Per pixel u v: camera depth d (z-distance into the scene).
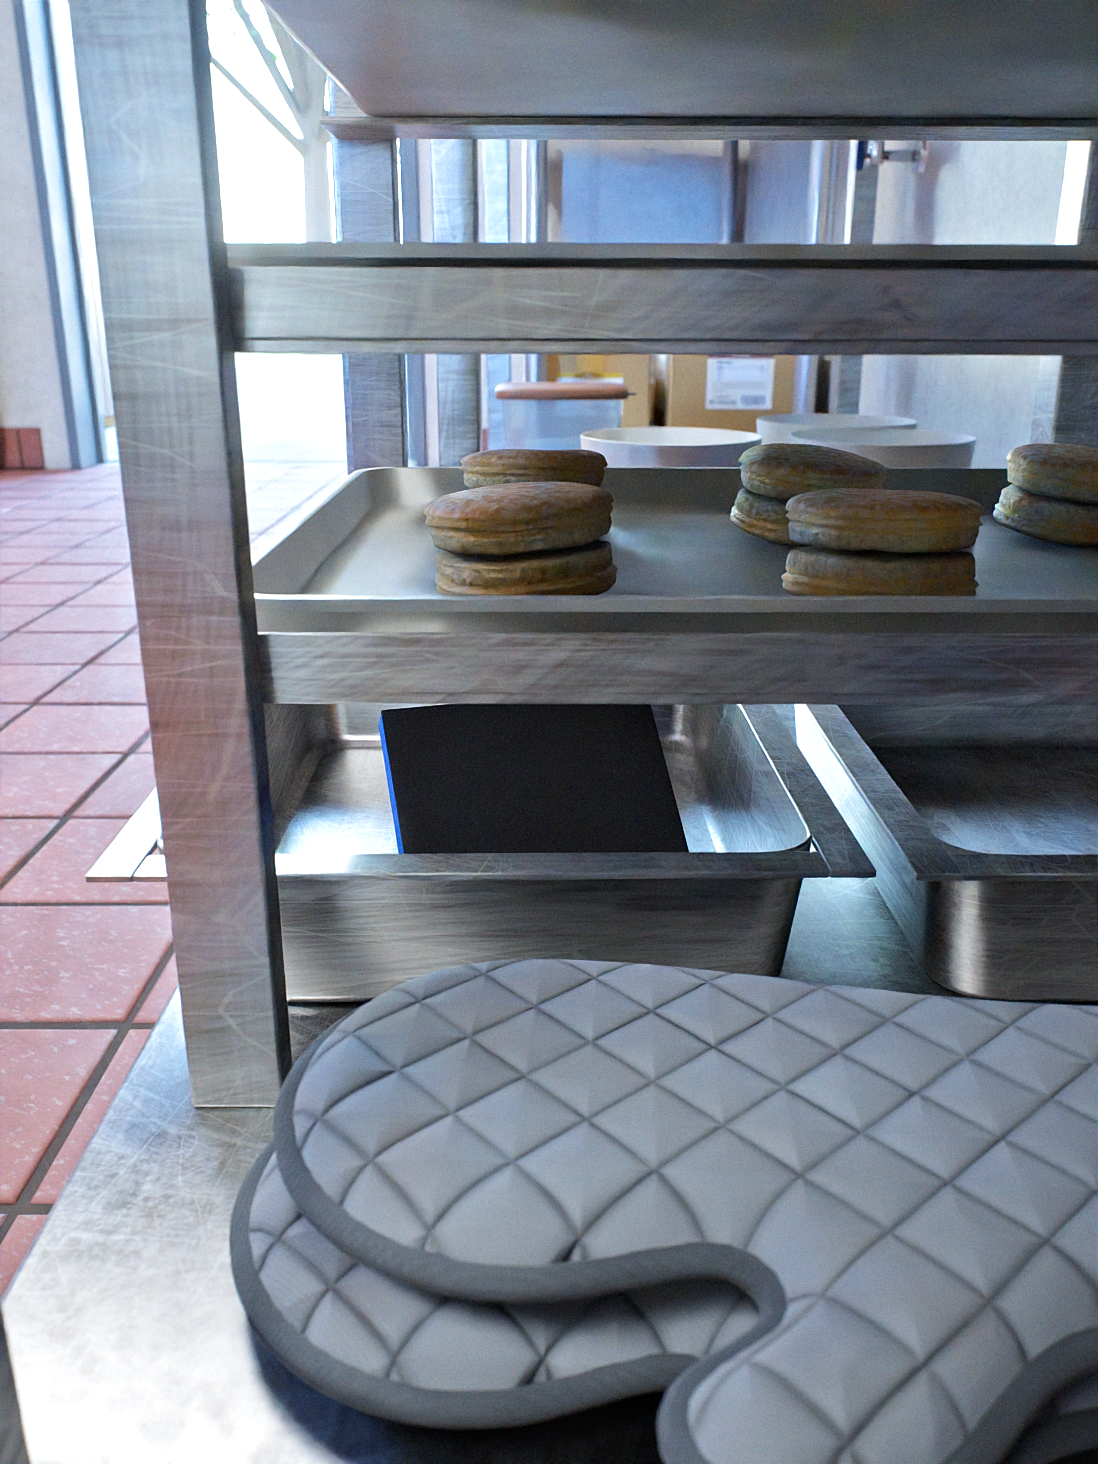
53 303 3.194
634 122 0.591
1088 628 0.370
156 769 0.344
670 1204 0.267
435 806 0.489
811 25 0.405
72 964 0.788
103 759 1.152
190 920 0.359
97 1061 0.687
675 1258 0.261
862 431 1.209
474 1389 0.261
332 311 0.318
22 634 1.607
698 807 0.610
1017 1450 0.247
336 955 0.427
